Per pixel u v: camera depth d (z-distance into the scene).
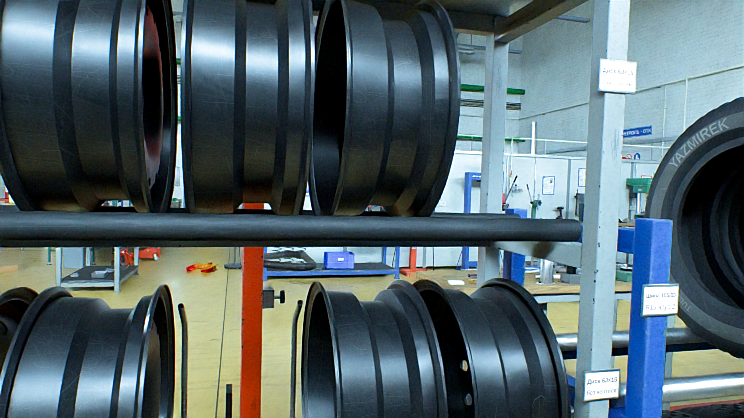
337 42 1.009
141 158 0.670
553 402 0.849
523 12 1.054
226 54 0.686
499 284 1.044
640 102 10.857
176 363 3.623
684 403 3.173
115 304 5.334
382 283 6.989
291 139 0.723
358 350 0.803
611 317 0.842
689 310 1.277
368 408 0.769
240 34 0.710
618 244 0.878
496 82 1.180
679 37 9.924
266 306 1.595
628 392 0.850
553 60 13.865
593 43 0.844
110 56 0.662
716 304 1.225
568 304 5.978
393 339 0.853
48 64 0.629
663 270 0.815
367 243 1.097
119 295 5.768
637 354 0.832
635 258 0.839
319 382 1.118
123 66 0.649
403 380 0.815
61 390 0.680
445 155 0.778
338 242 1.080
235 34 0.699
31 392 0.667
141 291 6.016
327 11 0.934
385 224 0.825
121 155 0.682
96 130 0.677
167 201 0.950
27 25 0.626
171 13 0.930
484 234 0.873
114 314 0.818
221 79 0.682
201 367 3.558
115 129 0.671
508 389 0.855
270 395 3.112
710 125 1.230
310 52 0.698
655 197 1.387
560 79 13.552
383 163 0.787
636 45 10.990
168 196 0.962
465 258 8.016
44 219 0.698
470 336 0.861
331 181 1.059
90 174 0.719
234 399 3.039
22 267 7.440
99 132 0.679
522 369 0.873
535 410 0.857
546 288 2.412
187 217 0.750
